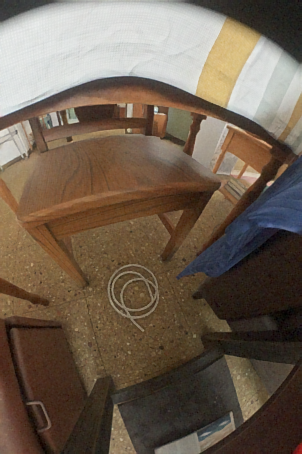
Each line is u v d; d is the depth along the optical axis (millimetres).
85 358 455
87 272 624
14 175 1208
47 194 205
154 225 754
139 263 644
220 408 238
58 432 153
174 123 1333
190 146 426
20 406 127
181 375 318
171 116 1301
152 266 636
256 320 273
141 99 80
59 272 624
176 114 1206
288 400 62
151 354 462
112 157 271
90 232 732
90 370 433
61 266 374
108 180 218
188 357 447
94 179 221
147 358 455
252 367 384
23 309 536
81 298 568
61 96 63
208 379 291
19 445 78
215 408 241
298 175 61
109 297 562
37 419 143
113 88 67
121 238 711
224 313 365
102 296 573
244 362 403
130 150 297
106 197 204
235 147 435
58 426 166
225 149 490
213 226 765
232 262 214
